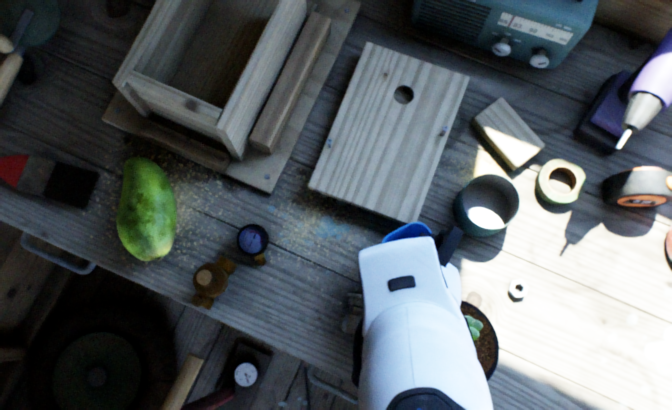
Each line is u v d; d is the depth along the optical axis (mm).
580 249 801
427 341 395
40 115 856
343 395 847
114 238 815
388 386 360
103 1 893
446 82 817
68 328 1583
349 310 751
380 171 791
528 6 744
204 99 828
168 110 767
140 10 889
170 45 790
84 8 891
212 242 812
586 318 782
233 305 793
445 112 807
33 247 902
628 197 765
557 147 832
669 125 836
